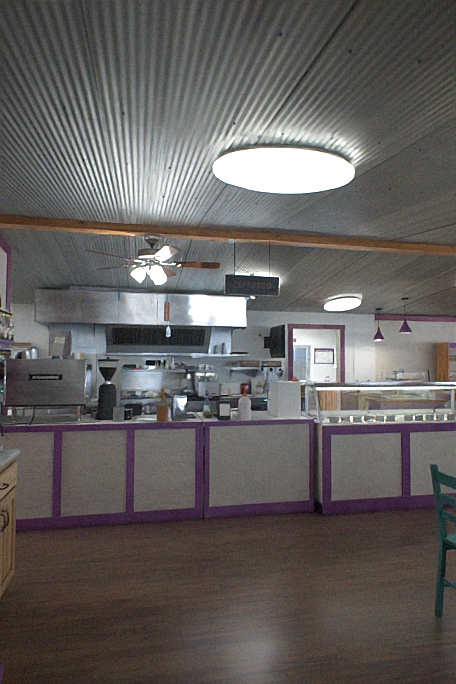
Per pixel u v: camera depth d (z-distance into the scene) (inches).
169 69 55.16
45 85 60.61
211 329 279.91
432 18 44.63
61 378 158.72
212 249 187.48
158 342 280.99
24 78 58.80
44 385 157.45
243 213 136.42
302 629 94.26
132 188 111.56
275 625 95.63
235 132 74.28
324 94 60.45
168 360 298.36
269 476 165.81
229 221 148.50
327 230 160.53
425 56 51.27
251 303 289.32
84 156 88.15
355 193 109.59
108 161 90.65
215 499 161.24
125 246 182.86
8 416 172.86
